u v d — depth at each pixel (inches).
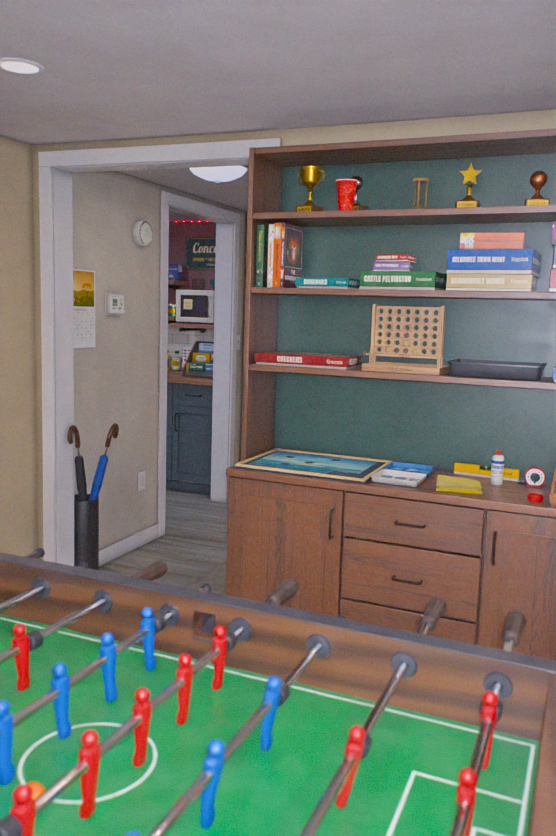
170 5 71.97
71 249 142.63
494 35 77.10
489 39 78.22
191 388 227.58
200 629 56.79
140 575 62.96
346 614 106.32
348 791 39.56
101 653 49.12
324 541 106.25
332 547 106.00
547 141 96.81
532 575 95.64
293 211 119.04
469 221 106.15
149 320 177.72
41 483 145.79
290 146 107.02
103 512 167.12
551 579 94.80
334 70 89.32
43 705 43.45
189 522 202.57
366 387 117.60
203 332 249.23
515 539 95.95
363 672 50.88
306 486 106.61
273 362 112.78
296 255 114.55
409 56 83.83
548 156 103.92
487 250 97.97
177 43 82.07
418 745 45.89
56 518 145.27
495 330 109.13
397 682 47.02
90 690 51.11
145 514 183.17
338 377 119.21
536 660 47.32
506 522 96.26
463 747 45.87
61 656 55.86
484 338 109.85
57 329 140.78
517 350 108.27
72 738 45.50
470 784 35.65
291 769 43.08
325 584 107.06
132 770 42.56
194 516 208.52
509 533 96.15
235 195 189.09
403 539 101.82
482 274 98.48
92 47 84.41
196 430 228.86
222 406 220.91
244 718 48.19
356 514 104.04
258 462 113.52
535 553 95.19
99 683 52.07
